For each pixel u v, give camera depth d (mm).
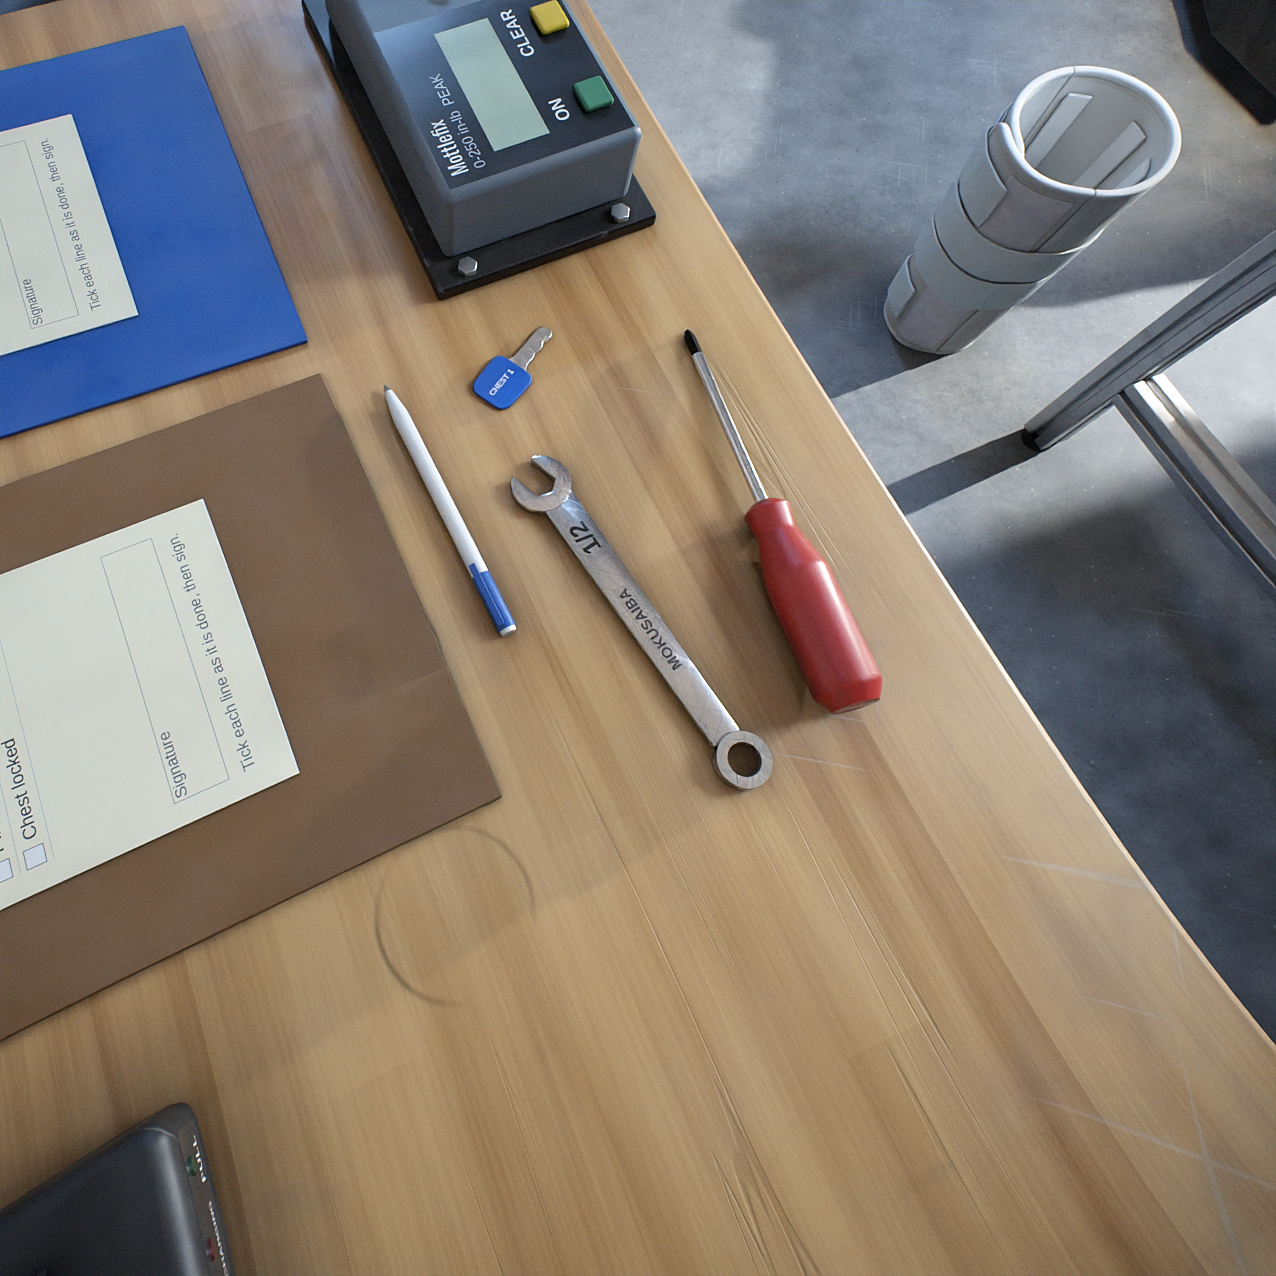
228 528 475
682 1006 402
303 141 569
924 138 1717
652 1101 390
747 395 509
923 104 1746
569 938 411
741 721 445
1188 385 1537
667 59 1783
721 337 522
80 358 510
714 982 406
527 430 500
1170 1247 382
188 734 436
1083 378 1351
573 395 508
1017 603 1402
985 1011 404
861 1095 393
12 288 524
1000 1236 380
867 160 1699
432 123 496
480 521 481
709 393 502
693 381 512
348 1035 397
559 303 530
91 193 548
